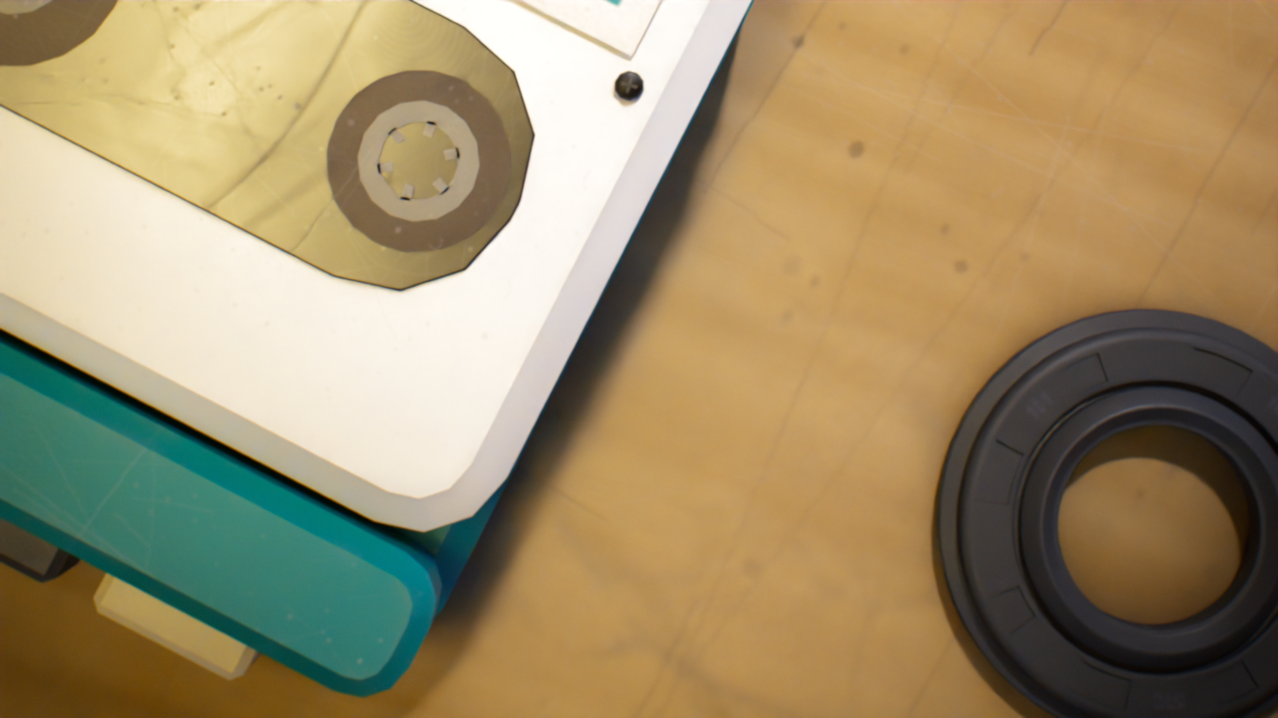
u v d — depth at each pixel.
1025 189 0.233
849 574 0.229
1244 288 0.232
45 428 0.197
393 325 0.198
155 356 0.198
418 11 0.200
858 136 0.233
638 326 0.231
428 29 0.200
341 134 0.199
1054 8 0.234
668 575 0.228
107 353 0.198
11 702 0.226
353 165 0.199
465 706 0.227
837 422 0.230
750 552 0.229
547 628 0.228
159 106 0.199
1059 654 0.223
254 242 0.199
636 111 0.200
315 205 0.198
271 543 0.196
